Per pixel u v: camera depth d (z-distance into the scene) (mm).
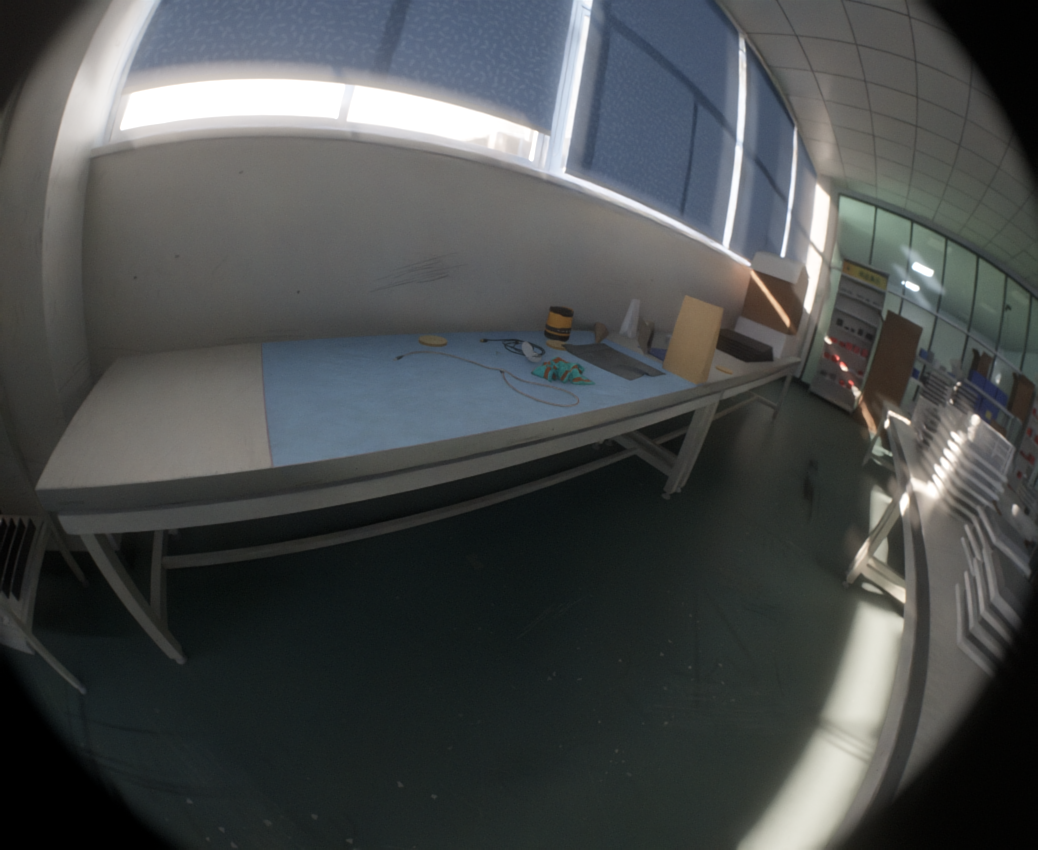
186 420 593
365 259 1216
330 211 1072
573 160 1448
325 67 776
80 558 554
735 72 1829
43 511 401
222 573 943
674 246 2191
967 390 1166
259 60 637
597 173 1549
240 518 558
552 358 1266
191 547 976
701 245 2385
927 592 316
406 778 518
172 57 433
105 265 634
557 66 1189
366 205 1134
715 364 1815
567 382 1165
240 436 604
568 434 1019
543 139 1507
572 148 1418
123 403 559
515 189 1425
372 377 962
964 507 505
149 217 691
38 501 385
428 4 807
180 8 320
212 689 544
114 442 444
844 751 331
